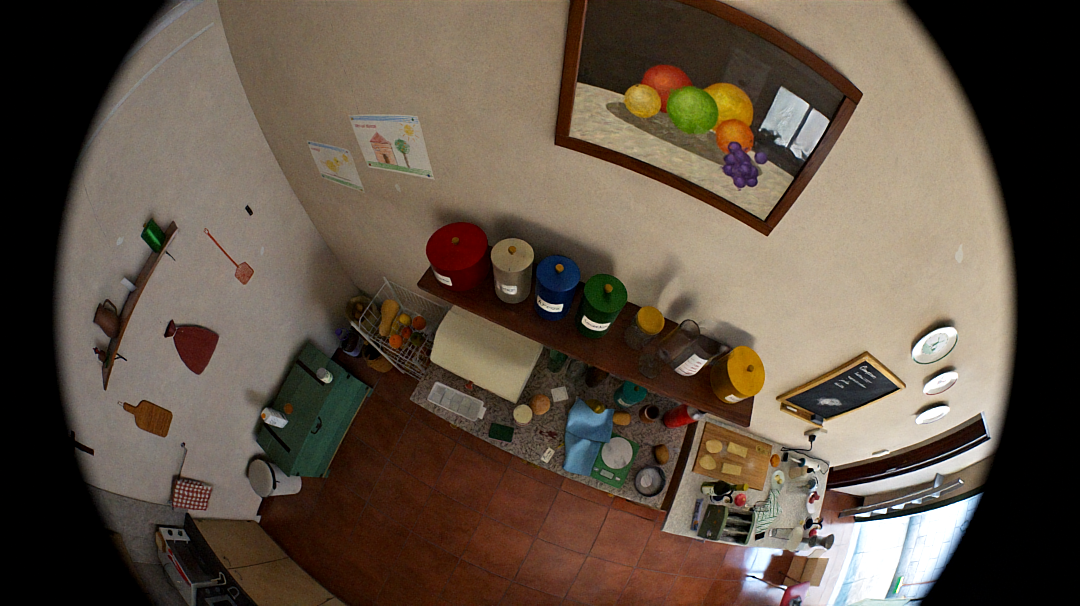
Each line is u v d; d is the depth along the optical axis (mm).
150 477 433
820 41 157
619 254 743
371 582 1362
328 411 1595
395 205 979
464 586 1451
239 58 478
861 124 204
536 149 587
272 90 627
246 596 534
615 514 1753
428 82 518
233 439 1179
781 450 1164
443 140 655
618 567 1556
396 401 2050
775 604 1168
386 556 1492
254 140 854
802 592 901
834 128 236
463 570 1513
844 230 360
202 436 915
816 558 1230
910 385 432
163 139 362
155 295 568
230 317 1082
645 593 1436
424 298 1515
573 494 1824
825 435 947
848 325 499
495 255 735
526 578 1513
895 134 161
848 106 192
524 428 1223
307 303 1673
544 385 1315
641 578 1503
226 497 1060
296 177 1103
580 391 1309
